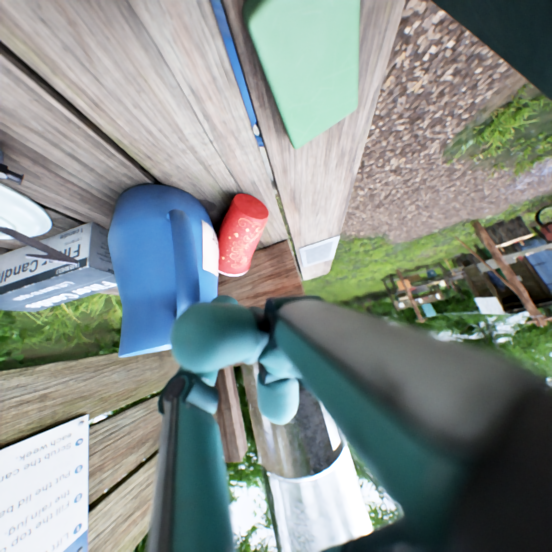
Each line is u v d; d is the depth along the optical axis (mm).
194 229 172
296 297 55
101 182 156
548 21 96
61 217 180
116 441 324
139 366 413
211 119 131
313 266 570
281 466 302
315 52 95
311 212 282
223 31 249
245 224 200
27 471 218
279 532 296
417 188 1493
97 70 94
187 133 137
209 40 94
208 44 96
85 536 246
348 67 104
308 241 384
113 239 152
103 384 334
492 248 2471
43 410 251
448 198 1781
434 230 2657
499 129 1004
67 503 241
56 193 155
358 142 178
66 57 87
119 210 158
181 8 82
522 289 2267
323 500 278
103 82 99
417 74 697
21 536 199
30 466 222
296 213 276
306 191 233
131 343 131
